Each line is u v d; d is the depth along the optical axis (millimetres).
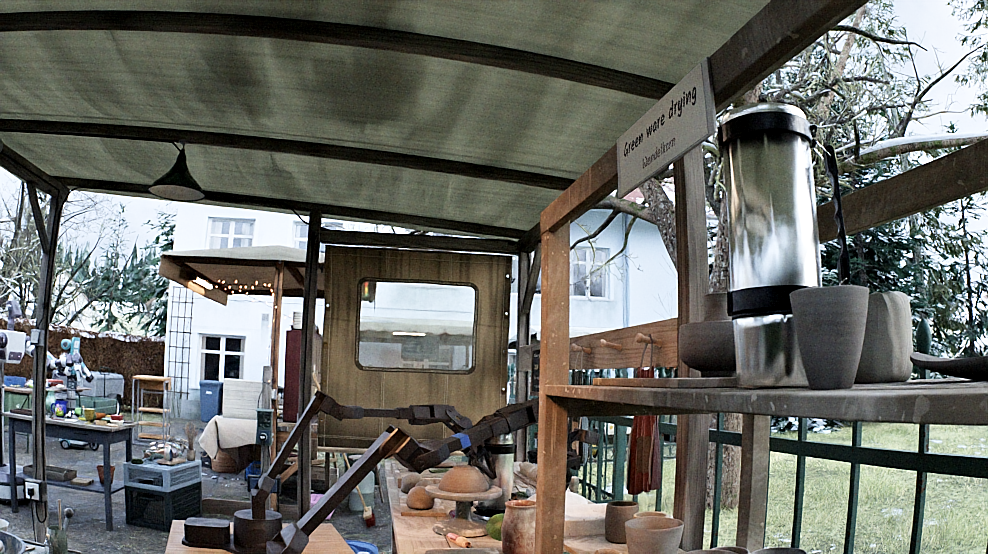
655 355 1581
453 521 1536
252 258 4763
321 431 4862
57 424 3580
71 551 1962
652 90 1500
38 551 1871
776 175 576
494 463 1681
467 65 1547
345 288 6649
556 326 1003
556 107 1740
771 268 567
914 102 4767
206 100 1783
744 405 438
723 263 5743
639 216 6928
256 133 2129
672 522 889
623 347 1797
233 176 2579
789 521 4601
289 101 1780
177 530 1423
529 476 2358
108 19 1262
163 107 1846
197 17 1307
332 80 1647
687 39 1299
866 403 309
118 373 12157
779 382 553
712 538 1483
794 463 7879
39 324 2623
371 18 1351
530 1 1219
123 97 1758
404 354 10762
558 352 998
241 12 1328
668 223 6510
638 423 1542
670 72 1473
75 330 11223
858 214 833
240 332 12781
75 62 1509
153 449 4675
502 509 1665
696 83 521
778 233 568
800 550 750
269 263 4973
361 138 2096
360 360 13203
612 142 1958
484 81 1621
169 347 12378
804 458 1178
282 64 1565
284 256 4817
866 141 5699
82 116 1964
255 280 6268
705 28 1241
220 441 4621
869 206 808
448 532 1482
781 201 571
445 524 1524
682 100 549
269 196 2981
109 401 8555
